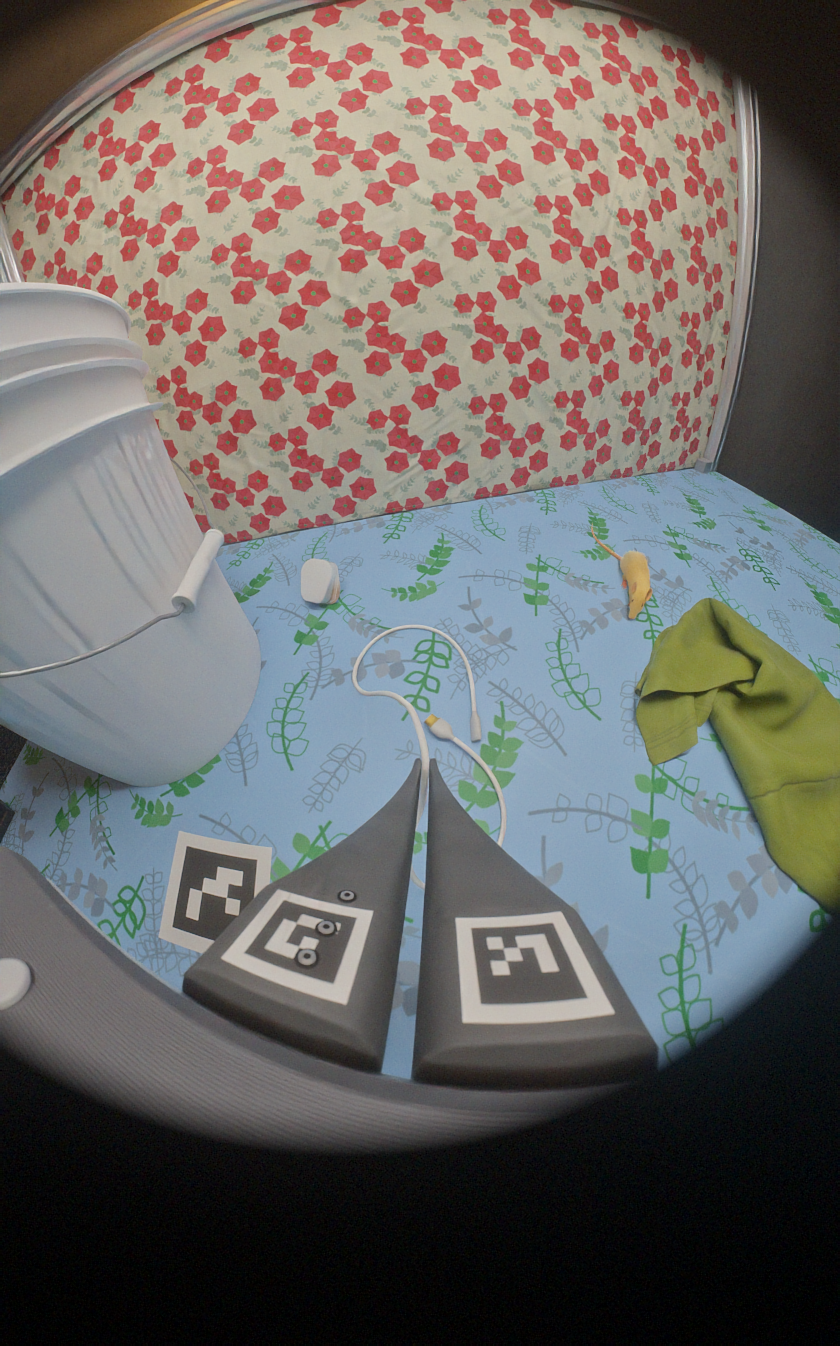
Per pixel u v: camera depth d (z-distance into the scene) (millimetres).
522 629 258
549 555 327
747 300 156
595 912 62
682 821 76
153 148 146
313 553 450
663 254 187
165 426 408
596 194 165
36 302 70
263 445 434
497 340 325
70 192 154
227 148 164
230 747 221
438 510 470
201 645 204
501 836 121
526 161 160
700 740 107
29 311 68
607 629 222
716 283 179
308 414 403
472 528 411
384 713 228
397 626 305
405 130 155
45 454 94
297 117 145
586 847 96
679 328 247
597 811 111
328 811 165
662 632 185
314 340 341
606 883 73
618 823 98
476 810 144
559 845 104
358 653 287
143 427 168
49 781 177
